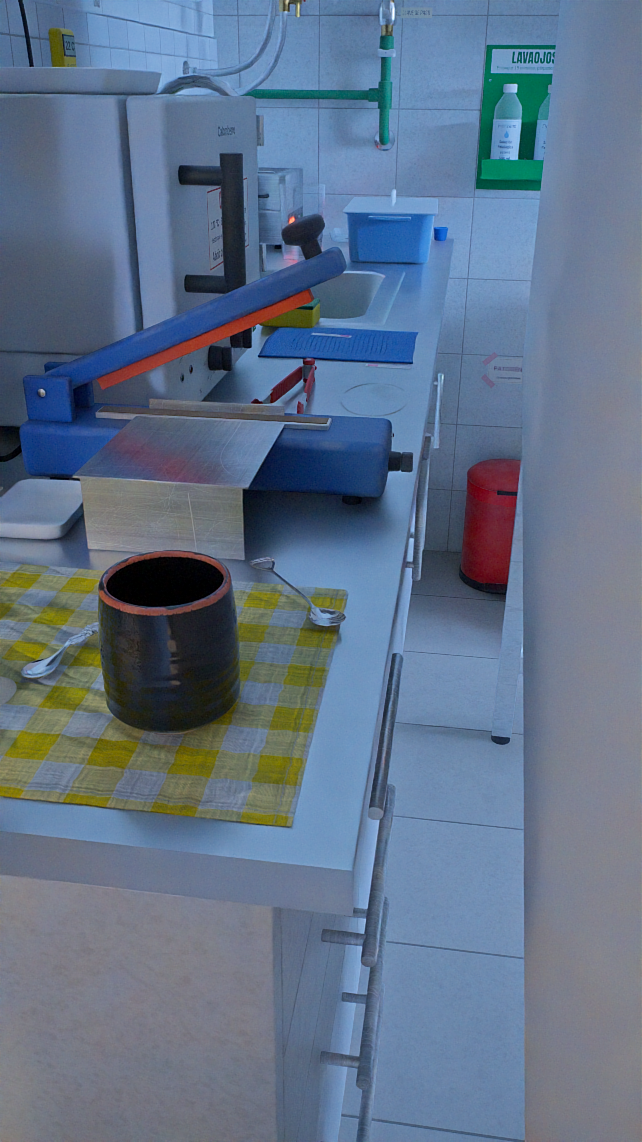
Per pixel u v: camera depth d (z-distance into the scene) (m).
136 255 0.914
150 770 0.515
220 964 0.494
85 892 0.485
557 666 0.492
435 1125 1.260
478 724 2.063
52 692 0.581
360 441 0.828
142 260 0.896
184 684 0.514
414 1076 1.322
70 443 0.860
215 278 0.926
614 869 0.266
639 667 0.256
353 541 0.784
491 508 2.498
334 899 0.462
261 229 2.209
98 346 0.938
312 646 0.633
